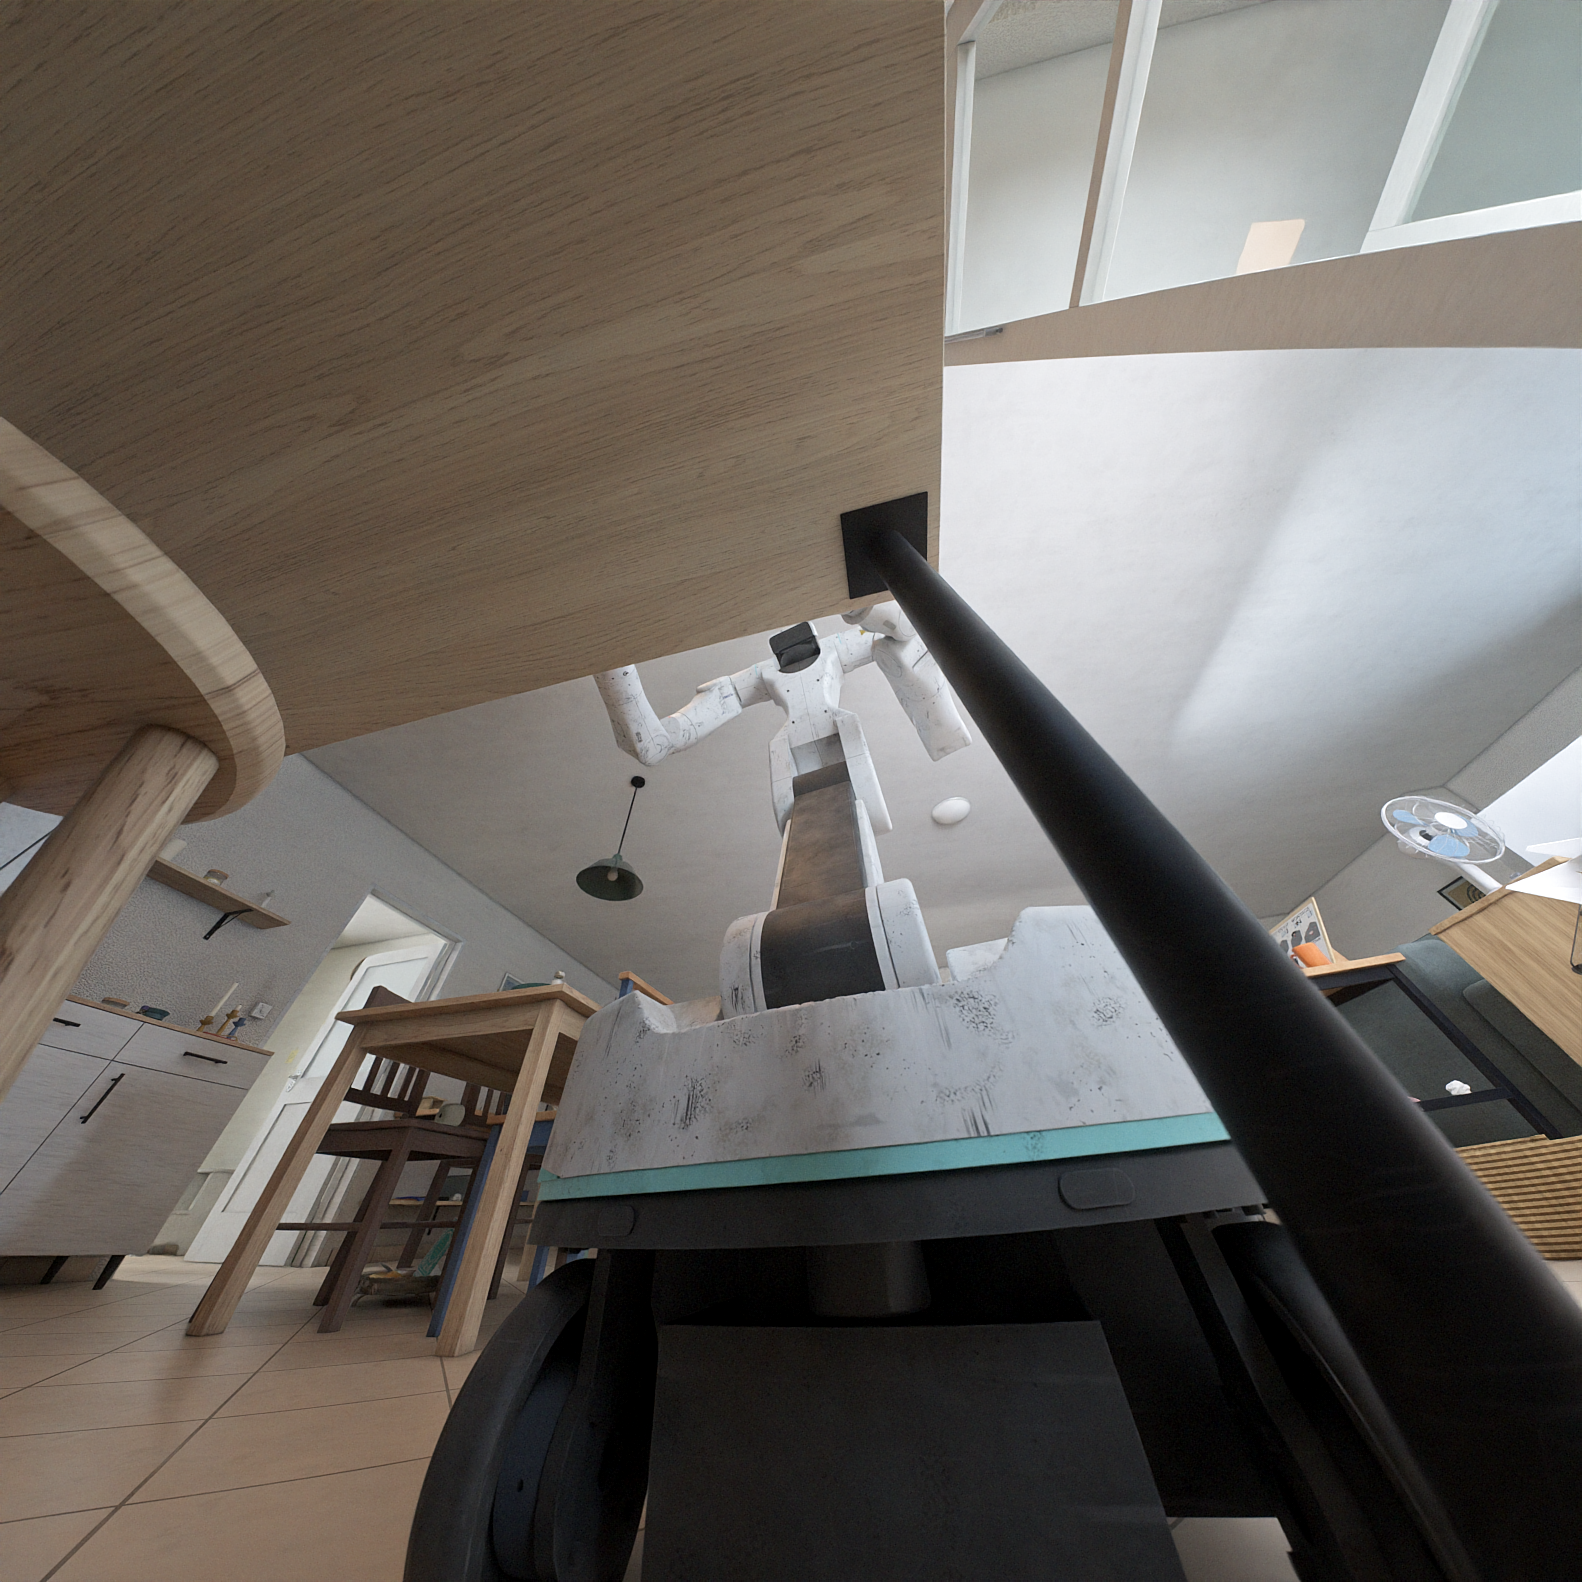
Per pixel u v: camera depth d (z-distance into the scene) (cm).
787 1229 22.2
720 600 48.9
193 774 22.2
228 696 21.7
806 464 40.1
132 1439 46.2
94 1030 151.1
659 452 38.9
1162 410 171.7
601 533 43.4
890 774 316.1
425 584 45.8
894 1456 19.1
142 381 32.6
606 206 28.5
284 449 36.8
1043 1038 25.1
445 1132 137.9
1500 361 159.2
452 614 48.3
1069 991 27.0
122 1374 65.9
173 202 26.4
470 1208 111.6
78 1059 146.0
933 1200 21.2
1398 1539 13.6
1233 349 48.4
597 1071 36.0
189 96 23.5
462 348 33.2
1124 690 272.2
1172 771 328.4
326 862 279.6
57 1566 27.9
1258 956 11.5
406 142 25.8
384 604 47.0
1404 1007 160.7
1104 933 30.1
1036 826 369.3
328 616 47.5
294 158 25.8
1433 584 227.8
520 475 39.5
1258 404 170.5
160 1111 162.7
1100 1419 17.8
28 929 15.7
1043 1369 19.3
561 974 142.5
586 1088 35.8
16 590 16.7
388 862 320.2
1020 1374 19.5
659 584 47.3
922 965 34.7
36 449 15.4
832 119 26.3
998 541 206.5
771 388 36.1
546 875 386.1
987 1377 19.8
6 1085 14.3
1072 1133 21.7
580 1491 22.8
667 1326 25.1
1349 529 206.4
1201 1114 22.0
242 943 230.5
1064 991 27.0
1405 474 189.0
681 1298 36.6
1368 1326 7.8
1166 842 14.4
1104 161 59.5
